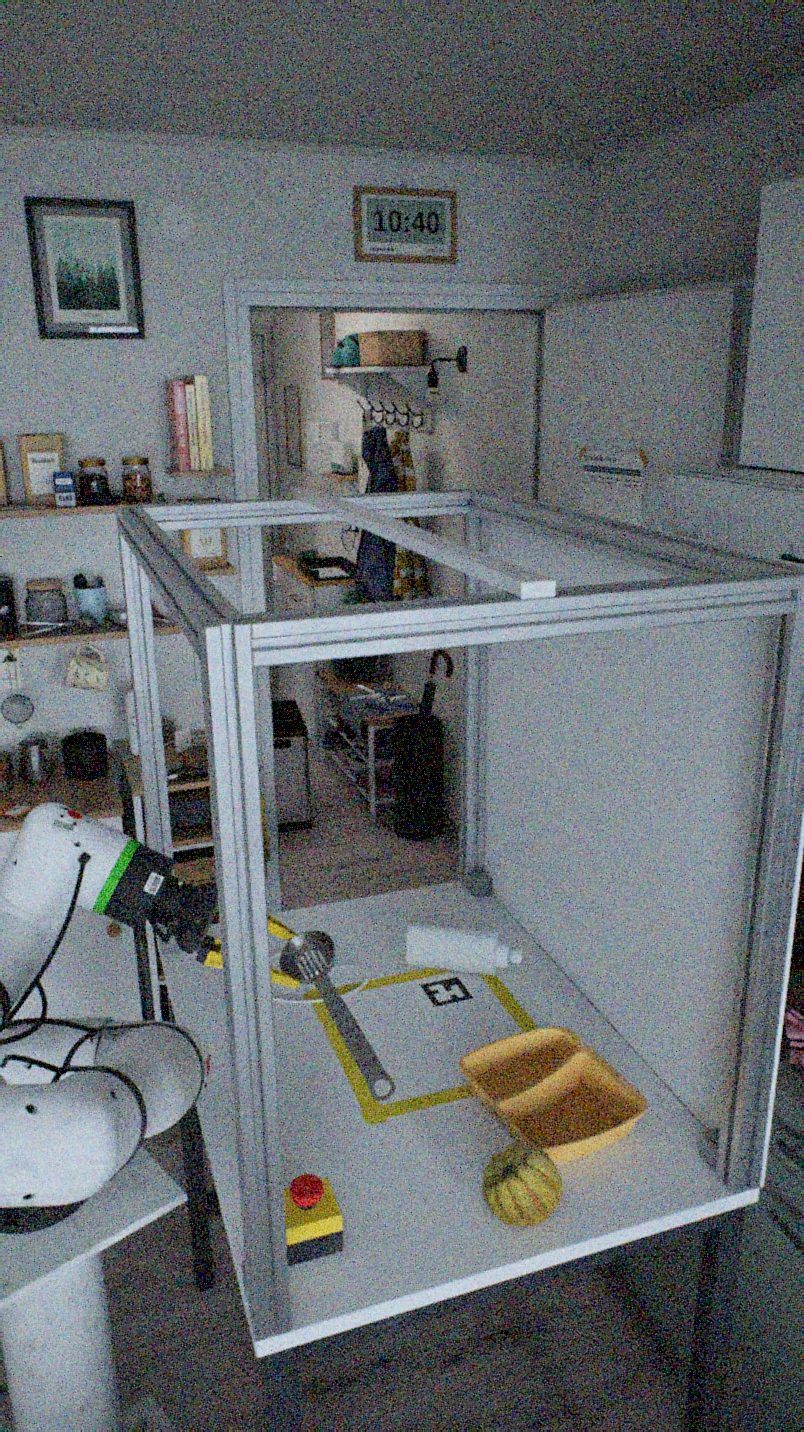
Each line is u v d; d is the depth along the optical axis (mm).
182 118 2274
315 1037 1644
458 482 3841
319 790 4775
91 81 1981
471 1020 1683
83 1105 932
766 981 1242
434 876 3950
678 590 1030
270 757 2921
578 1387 1959
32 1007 2500
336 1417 1907
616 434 2516
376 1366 2004
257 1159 1068
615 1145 1408
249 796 939
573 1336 2062
